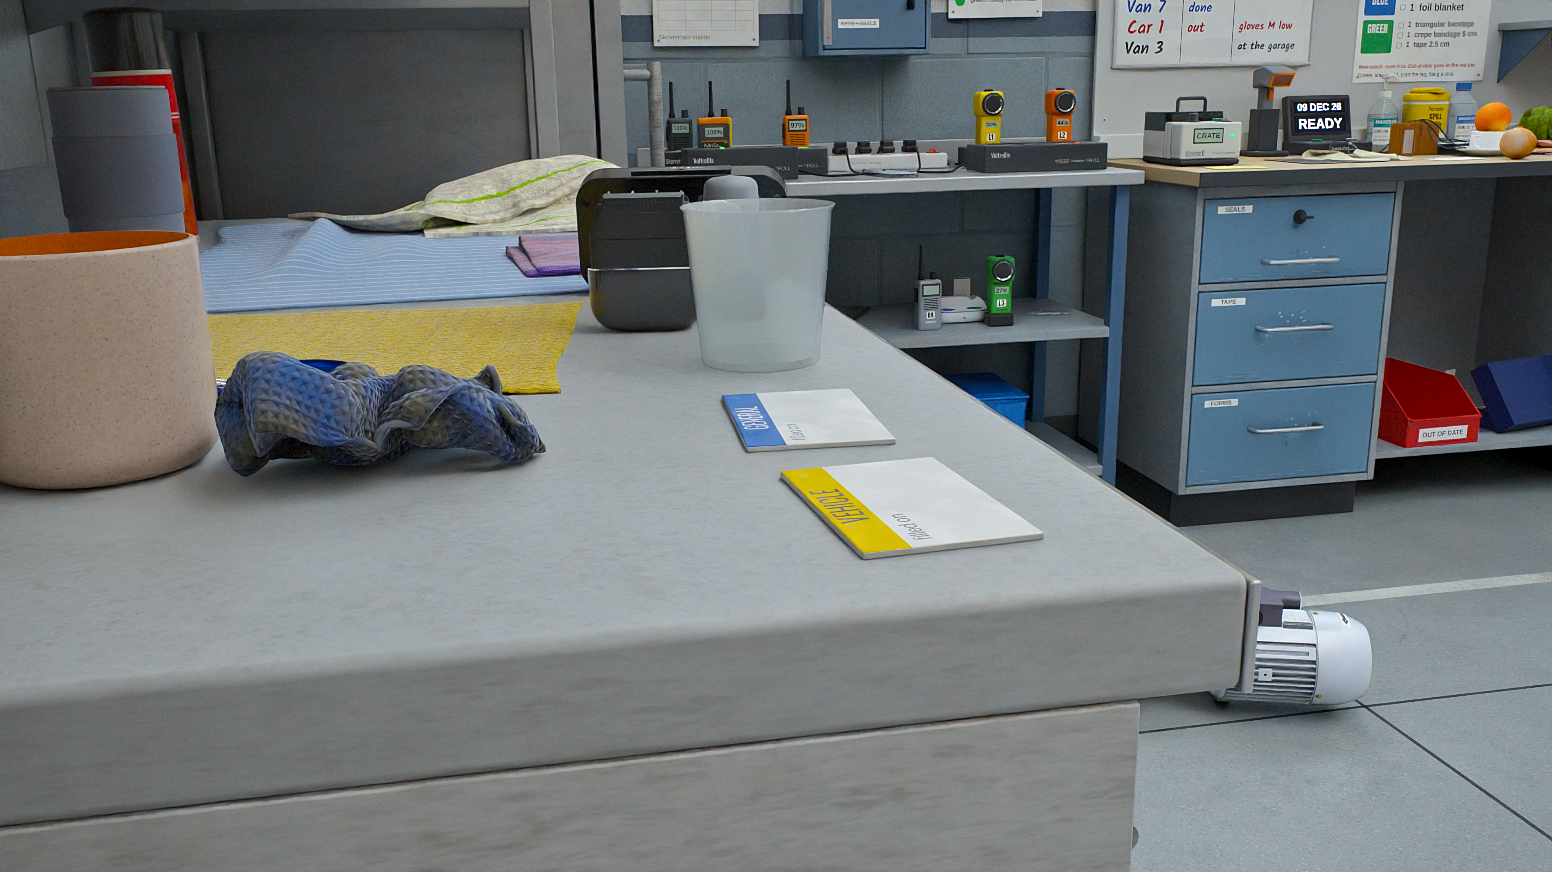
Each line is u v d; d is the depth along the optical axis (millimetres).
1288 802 1988
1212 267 3008
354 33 1910
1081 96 3462
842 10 3124
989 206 3489
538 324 738
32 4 1258
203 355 466
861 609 332
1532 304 3626
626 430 510
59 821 305
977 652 338
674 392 572
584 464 464
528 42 1925
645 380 597
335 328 742
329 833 316
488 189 1313
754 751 333
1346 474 3218
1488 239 3768
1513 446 3326
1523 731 2188
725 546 378
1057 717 348
